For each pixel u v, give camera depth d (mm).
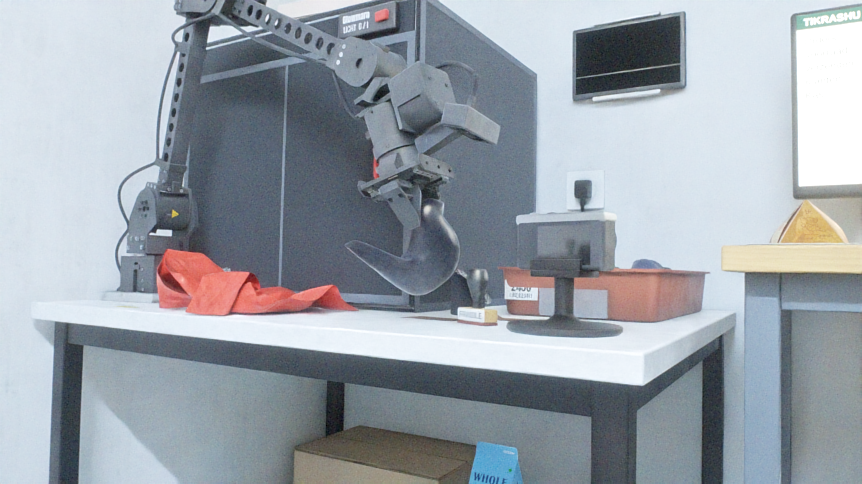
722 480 1186
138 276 1135
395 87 778
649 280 865
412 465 1312
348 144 1060
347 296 1043
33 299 1075
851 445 1111
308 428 1668
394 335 667
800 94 1050
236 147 1202
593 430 583
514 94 1326
